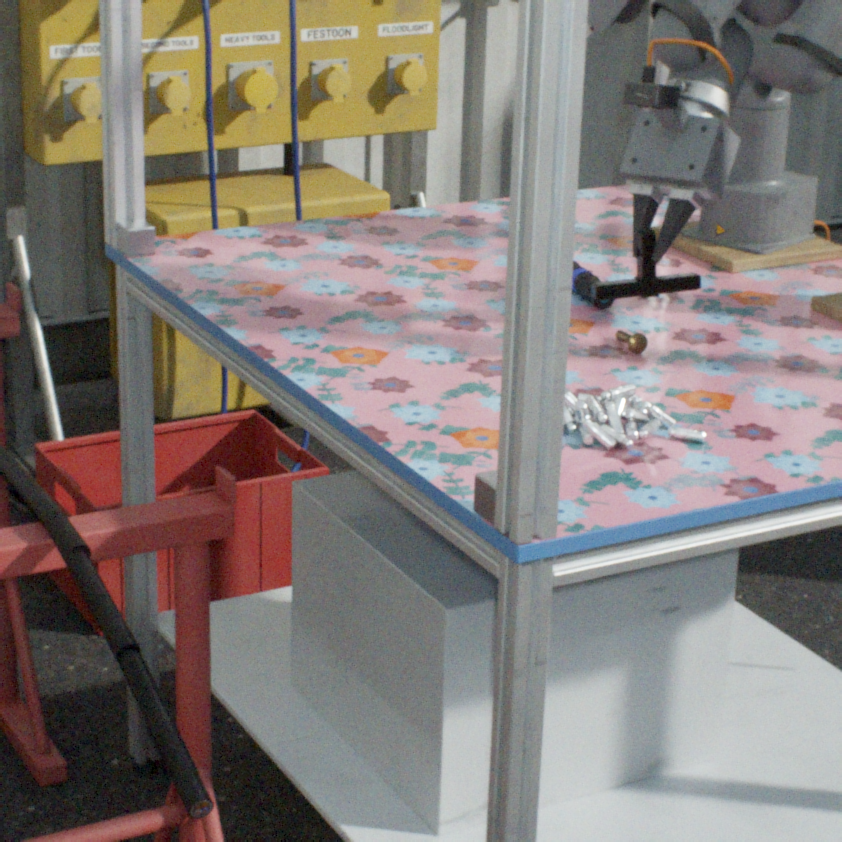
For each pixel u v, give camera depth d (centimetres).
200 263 241.7
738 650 264.5
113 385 391.5
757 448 189.4
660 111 206.1
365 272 240.1
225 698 248.2
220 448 345.9
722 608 229.6
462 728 216.7
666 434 192.2
